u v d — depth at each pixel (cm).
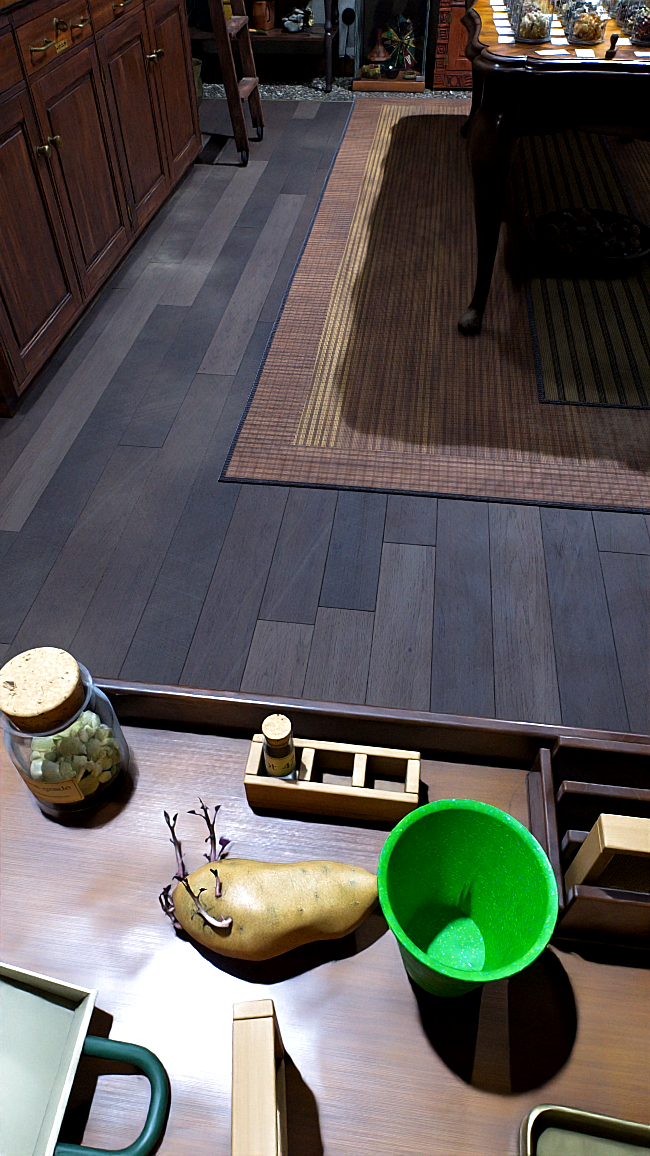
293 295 259.6
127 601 162.1
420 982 39.0
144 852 46.3
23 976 38.7
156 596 163.0
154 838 46.9
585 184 328.5
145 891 44.7
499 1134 36.4
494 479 188.5
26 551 173.3
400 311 250.6
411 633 154.9
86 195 234.2
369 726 49.2
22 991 39.3
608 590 162.5
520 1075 38.0
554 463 192.7
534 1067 38.3
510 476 189.3
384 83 436.1
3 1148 35.3
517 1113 36.9
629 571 166.4
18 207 195.9
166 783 49.6
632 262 261.7
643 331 238.4
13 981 39.4
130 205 267.1
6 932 43.2
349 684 146.2
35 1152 35.4
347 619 157.7
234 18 336.6
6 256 192.3
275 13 449.8
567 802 43.1
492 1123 36.7
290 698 49.7
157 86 283.6
